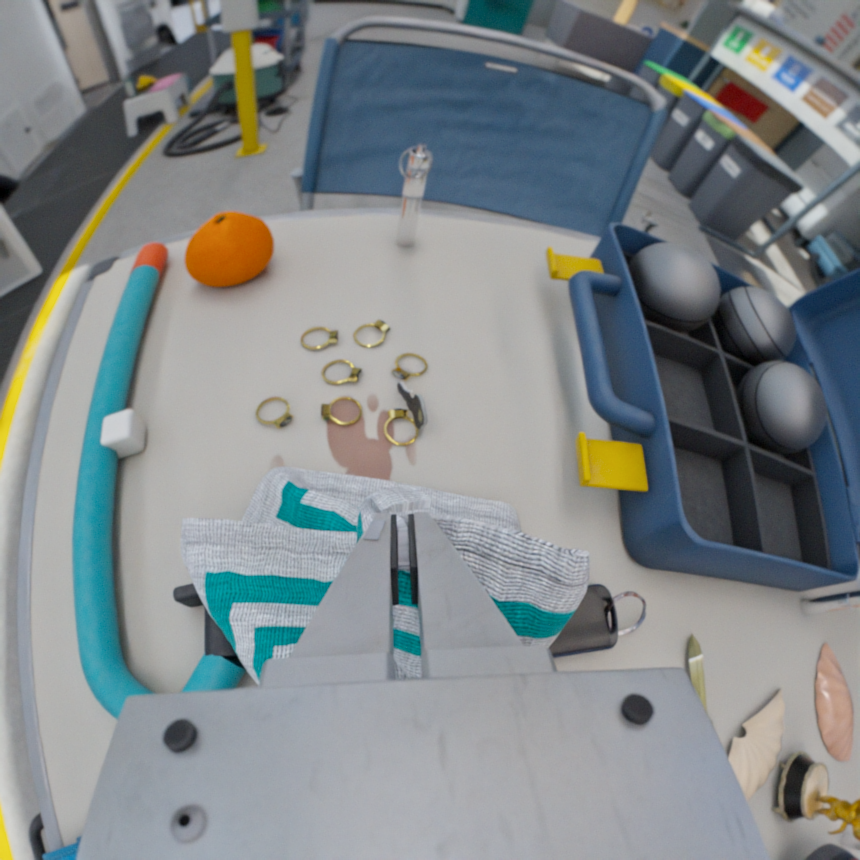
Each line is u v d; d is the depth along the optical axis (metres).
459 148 0.329
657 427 0.194
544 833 0.058
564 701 0.072
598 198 0.389
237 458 0.197
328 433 0.206
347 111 0.237
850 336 0.196
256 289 0.191
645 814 0.060
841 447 0.221
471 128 0.293
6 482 0.674
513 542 0.138
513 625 0.152
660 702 0.073
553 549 0.133
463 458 0.223
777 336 0.201
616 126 0.255
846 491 0.224
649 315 0.217
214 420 0.193
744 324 0.207
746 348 0.222
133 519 0.186
